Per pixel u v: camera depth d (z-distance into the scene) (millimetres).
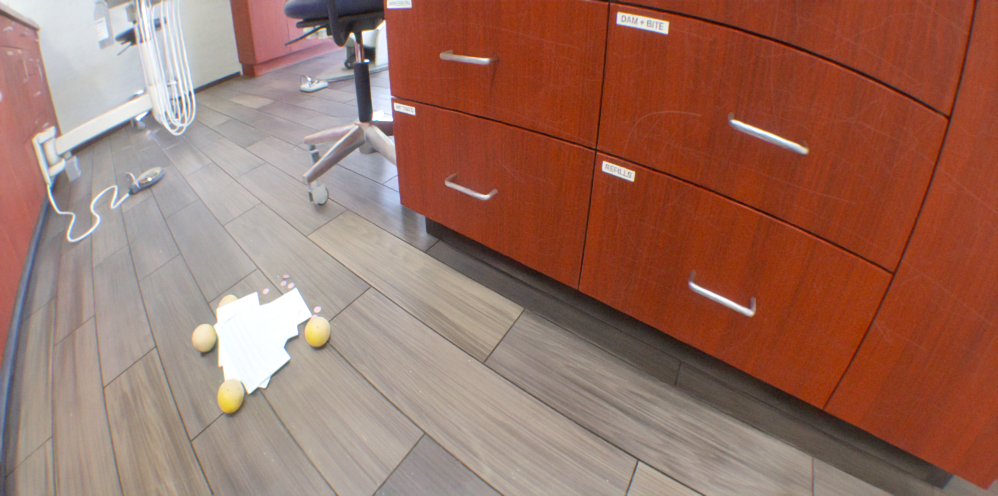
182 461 468
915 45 209
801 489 417
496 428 557
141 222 1047
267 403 573
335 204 1083
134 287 783
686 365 627
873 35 241
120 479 418
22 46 1031
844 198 318
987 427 208
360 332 705
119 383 556
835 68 283
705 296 484
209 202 1129
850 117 287
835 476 414
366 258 883
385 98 1944
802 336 402
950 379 252
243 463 486
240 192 1173
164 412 528
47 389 500
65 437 436
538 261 660
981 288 204
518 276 816
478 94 607
